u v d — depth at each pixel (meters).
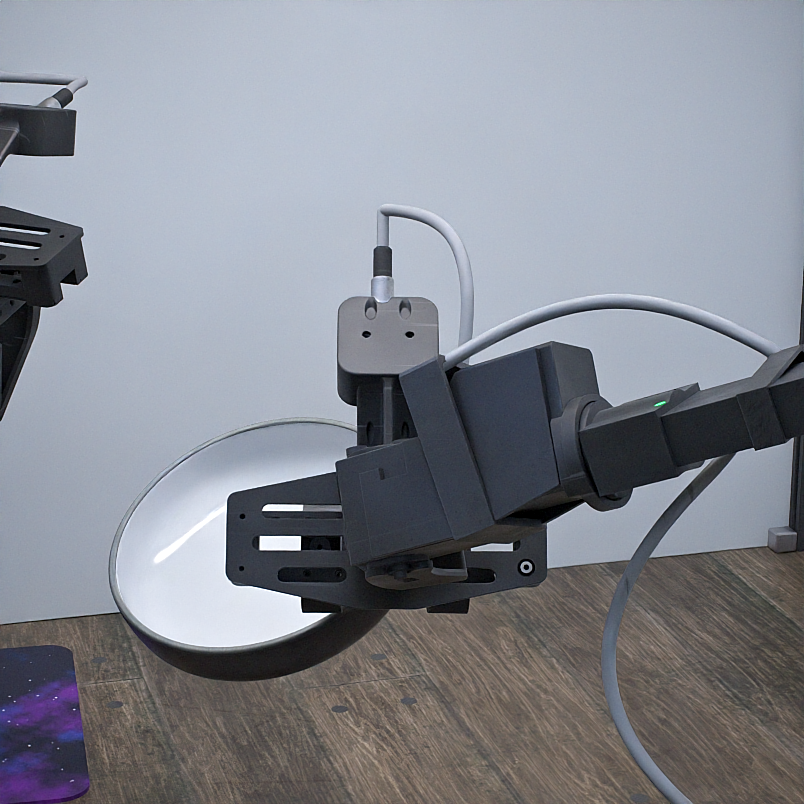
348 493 0.824
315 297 1.564
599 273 1.625
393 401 0.917
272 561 0.930
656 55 1.588
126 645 1.526
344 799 1.284
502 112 1.565
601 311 1.635
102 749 1.354
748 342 0.764
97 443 1.547
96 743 1.363
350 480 0.824
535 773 1.319
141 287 1.524
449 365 0.798
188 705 1.422
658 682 1.461
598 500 0.765
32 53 1.455
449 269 1.589
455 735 1.375
